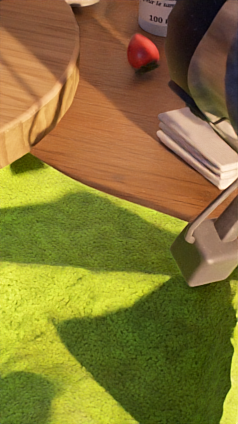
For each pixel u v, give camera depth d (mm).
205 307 546
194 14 422
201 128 710
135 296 552
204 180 695
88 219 641
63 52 677
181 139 707
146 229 635
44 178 664
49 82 643
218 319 533
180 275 563
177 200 674
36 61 665
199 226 522
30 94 629
